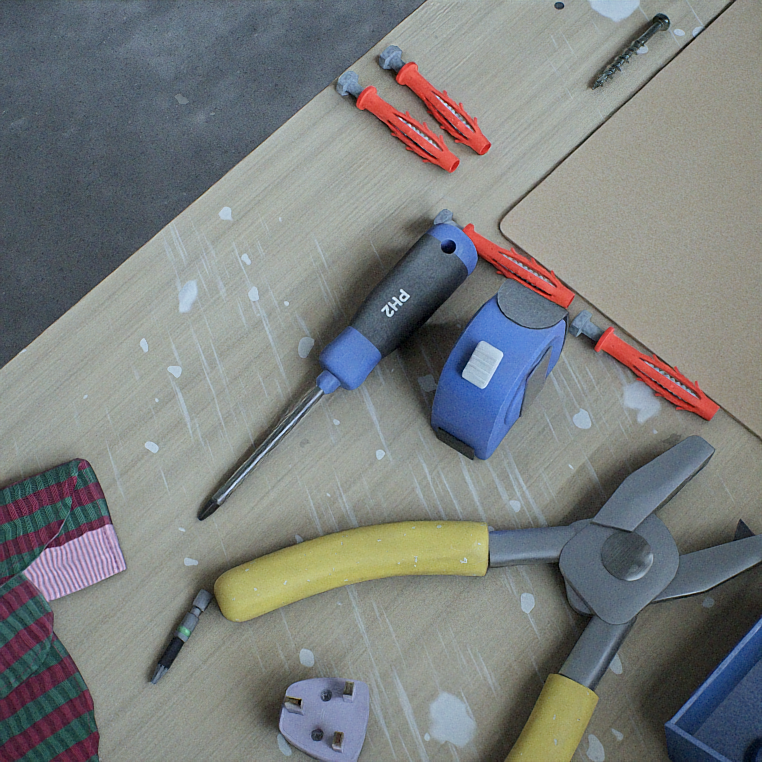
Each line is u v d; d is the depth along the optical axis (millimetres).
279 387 673
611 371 674
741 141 729
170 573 631
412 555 610
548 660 611
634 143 730
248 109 1676
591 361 676
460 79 754
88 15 1745
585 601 605
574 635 616
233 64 1707
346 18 1736
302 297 695
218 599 609
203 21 1737
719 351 674
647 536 616
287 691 578
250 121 1668
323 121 743
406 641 616
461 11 775
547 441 658
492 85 752
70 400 671
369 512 643
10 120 1674
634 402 666
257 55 1712
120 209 1614
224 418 666
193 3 1751
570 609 621
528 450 656
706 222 707
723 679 579
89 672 612
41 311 1555
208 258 706
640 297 688
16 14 1747
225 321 689
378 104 732
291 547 616
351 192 722
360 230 712
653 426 660
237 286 698
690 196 715
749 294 688
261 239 710
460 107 731
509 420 627
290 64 1705
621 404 666
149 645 617
